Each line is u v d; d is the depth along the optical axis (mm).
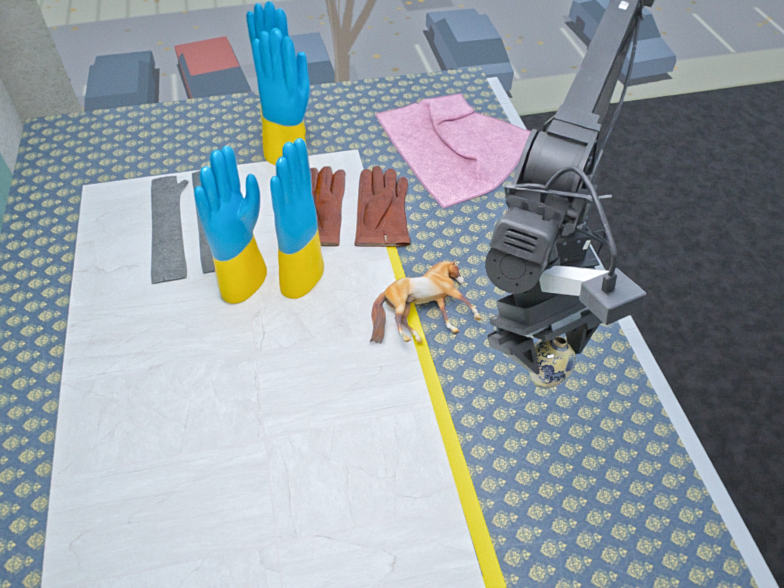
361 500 984
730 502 999
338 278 1256
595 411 1091
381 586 907
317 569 919
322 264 1246
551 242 610
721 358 2179
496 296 1242
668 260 2453
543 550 946
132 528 948
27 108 1900
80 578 902
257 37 1366
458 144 1503
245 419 1064
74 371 1113
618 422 1079
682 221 2587
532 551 945
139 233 1319
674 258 2460
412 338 1172
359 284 1248
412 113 1583
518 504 988
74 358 1129
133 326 1175
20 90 1852
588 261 1241
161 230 1316
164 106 1594
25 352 1138
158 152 1484
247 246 1149
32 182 1413
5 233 1316
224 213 1066
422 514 972
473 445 1048
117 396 1085
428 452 1035
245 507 973
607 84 1002
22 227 1328
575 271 643
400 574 917
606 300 571
